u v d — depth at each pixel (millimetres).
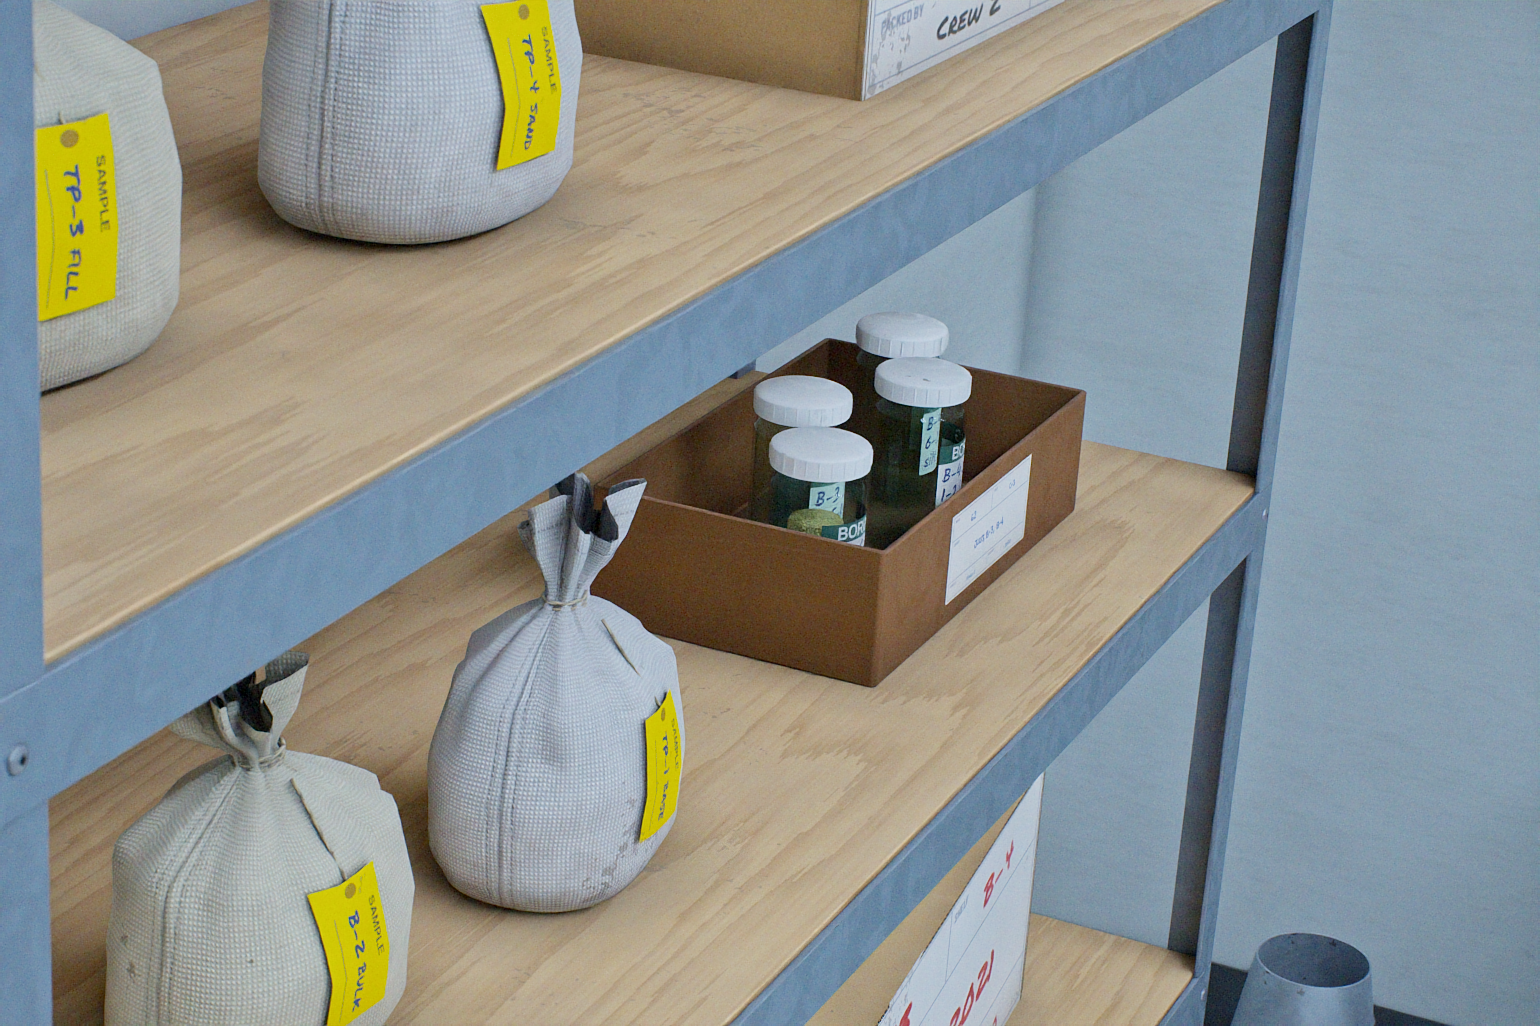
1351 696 3255
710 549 2026
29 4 932
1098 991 2489
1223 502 2349
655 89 1732
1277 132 2320
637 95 1718
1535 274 3045
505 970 1657
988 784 1919
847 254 1542
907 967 2096
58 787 1027
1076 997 2478
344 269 1405
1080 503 2329
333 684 1964
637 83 1742
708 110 1698
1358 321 3133
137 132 1230
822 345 2343
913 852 1818
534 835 1676
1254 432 2397
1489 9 2988
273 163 1423
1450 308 3090
